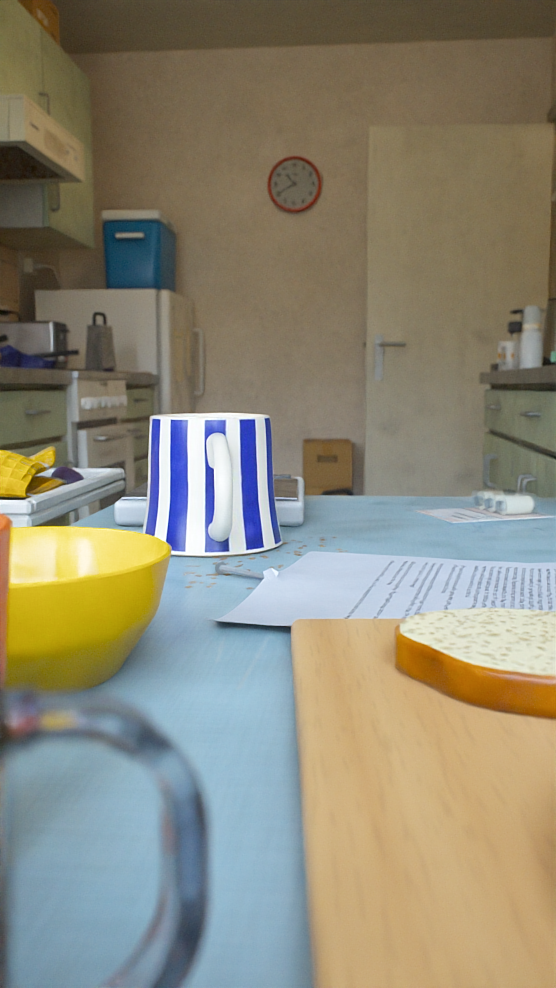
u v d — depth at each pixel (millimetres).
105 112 4164
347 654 336
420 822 207
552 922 168
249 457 612
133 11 3671
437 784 226
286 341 4220
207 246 4198
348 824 206
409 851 194
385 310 4006
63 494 794
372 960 157
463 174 3914
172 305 3766
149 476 633
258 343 4233
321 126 4083
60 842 229
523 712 272
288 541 668
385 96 4041
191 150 4150
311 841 201
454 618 334
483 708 279
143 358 3737
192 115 4129
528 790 223
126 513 734
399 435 4073
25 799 253
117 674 362
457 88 4009
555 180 3944
